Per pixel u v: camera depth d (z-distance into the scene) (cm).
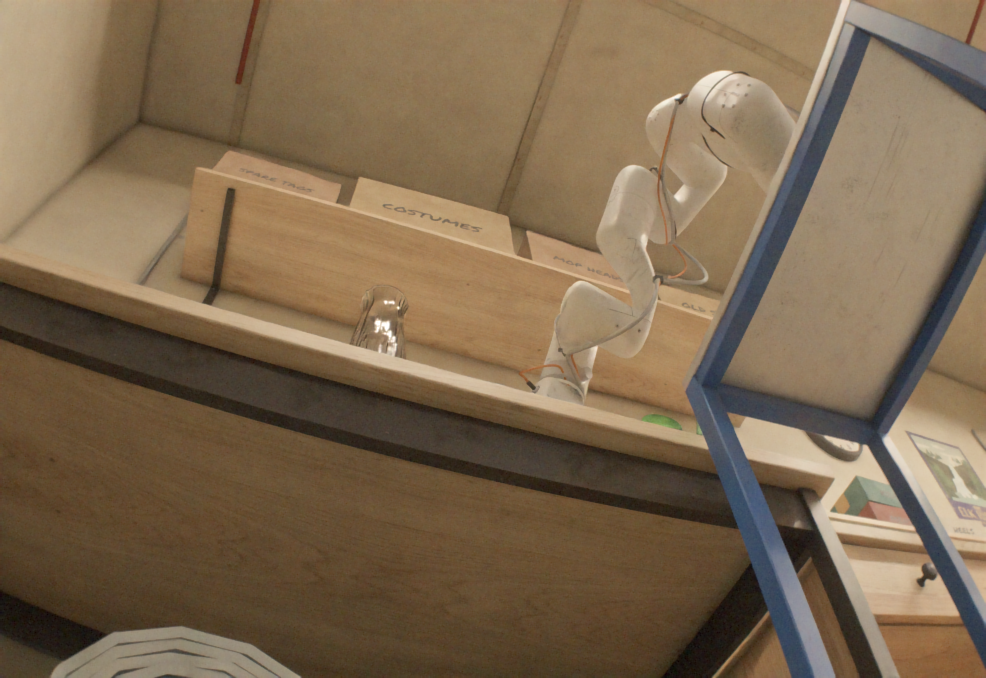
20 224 196.2
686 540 94.1
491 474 76.5
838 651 85.4
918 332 77.4
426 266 208.0
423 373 80.1
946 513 241.7
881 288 74.2
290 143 299.6
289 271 206.8
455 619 100.0
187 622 100.3
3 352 75.4
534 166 310.1
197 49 275.7
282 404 72.8
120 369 68.4
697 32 282.0
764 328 76.1
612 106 297.8
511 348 222.6
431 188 313.2
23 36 160.8
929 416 316.2
